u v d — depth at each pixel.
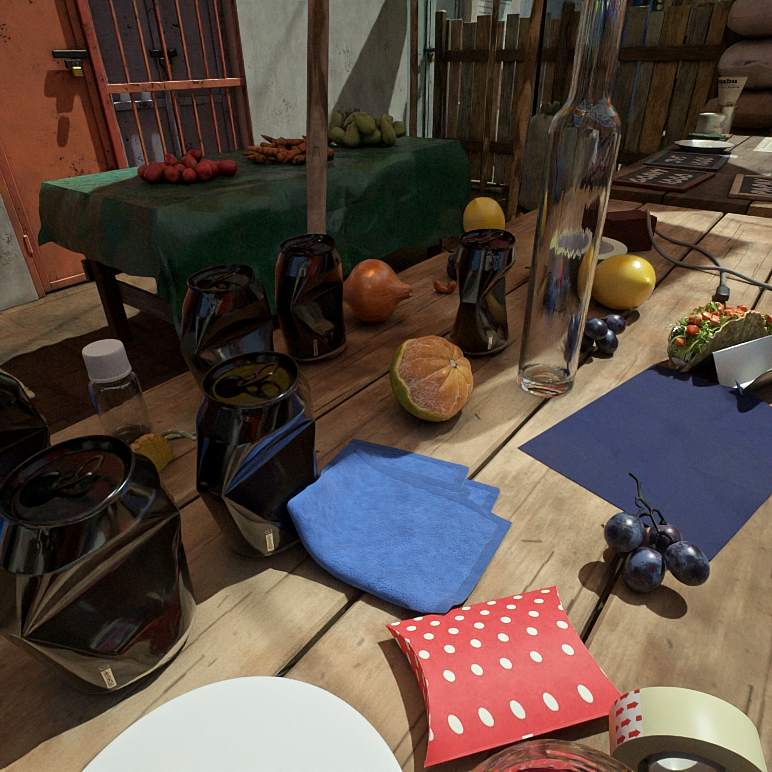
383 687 0.272
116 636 0.257
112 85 2.701
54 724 0.259
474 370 0.541
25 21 2.377
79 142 2.689
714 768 0.204
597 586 0.321
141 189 1.830
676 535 0.327
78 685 0.257
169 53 2.978
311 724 0.191
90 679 0.253
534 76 4.151
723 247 0.861
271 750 0.184
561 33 3.834
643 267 0.616
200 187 1.844
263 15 3.213
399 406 0.488
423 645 0.270
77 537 0.220
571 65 3.968
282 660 0.286
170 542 0.284
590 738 0.251
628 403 0.485
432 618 0.290
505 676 0.256
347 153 2.425
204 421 0.294
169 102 3.074
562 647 0.267
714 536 0.352
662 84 3.682
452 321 0.642
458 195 2.773
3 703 0.268
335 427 0.462
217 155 2.427
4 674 0.281
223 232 1.730
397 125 2.653
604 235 0.839
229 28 3.166
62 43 2.508
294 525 0.330
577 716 0.247
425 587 0.311
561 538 0.353
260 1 3.171
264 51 3.291
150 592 0.275
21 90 2.441
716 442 0.436
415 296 0.709
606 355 0.563
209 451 0.291
